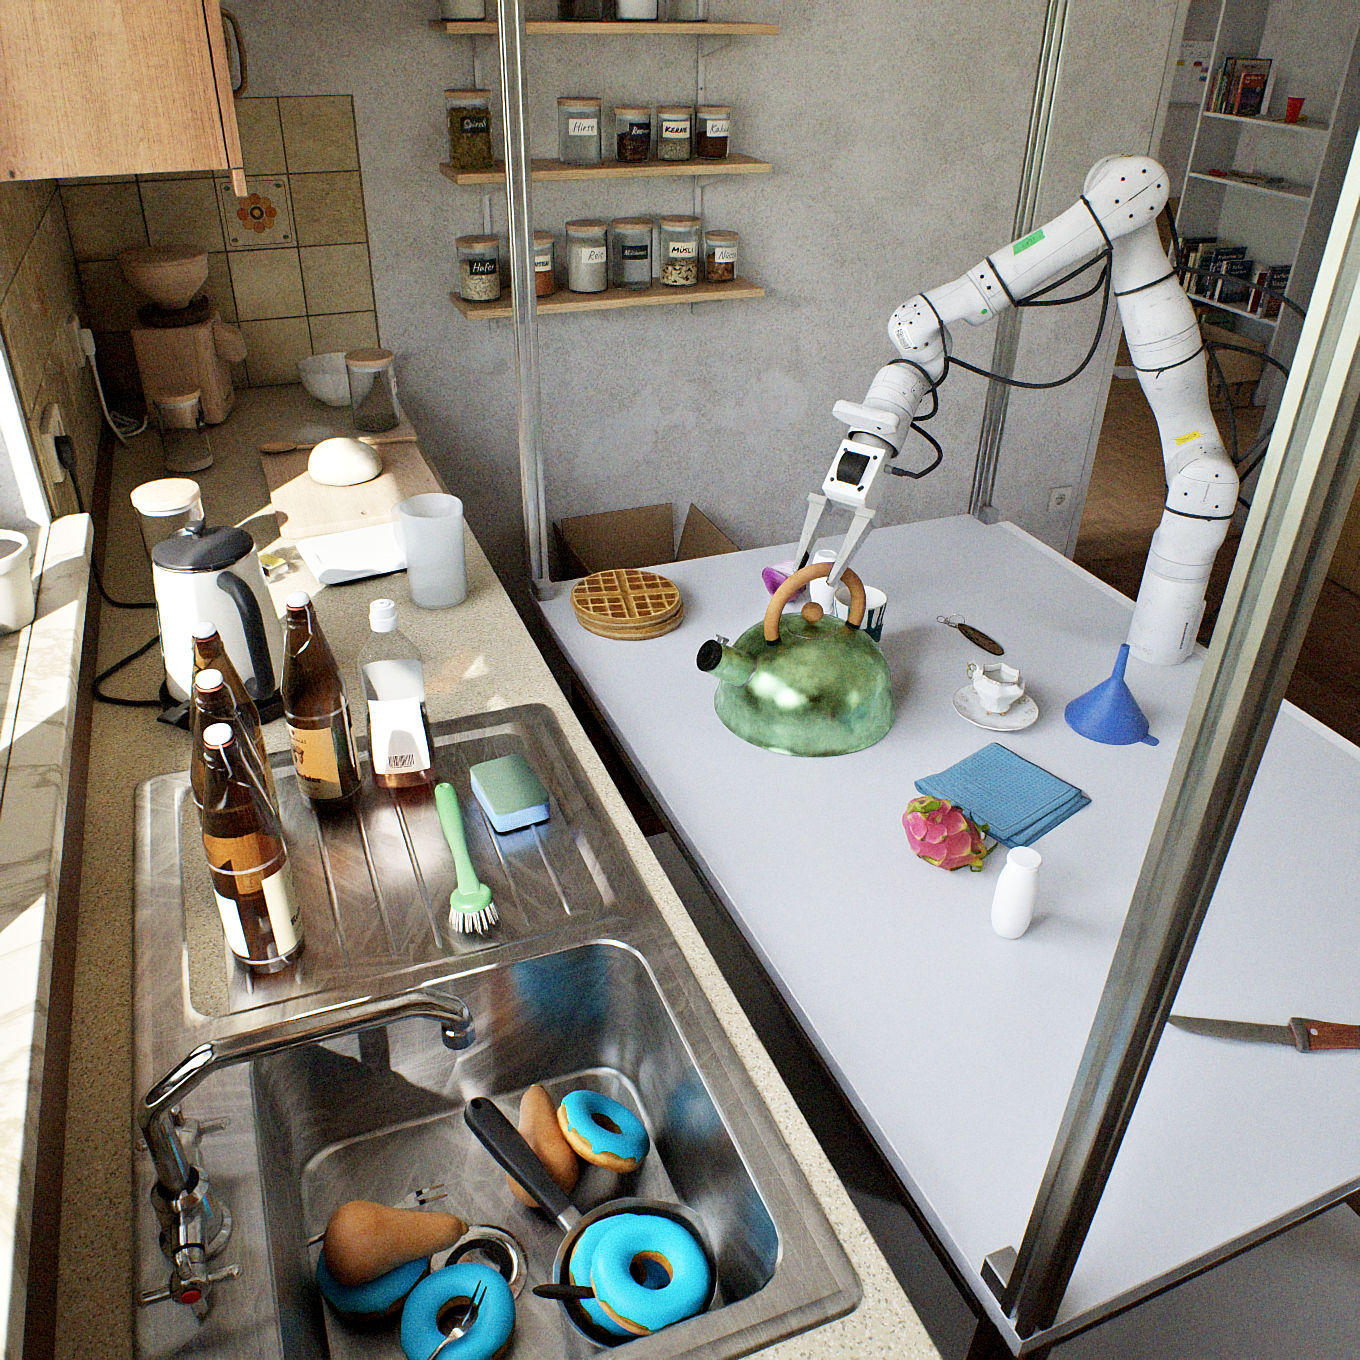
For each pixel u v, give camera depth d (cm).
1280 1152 101.0
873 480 149.1
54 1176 88.1
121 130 138.2
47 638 129.3
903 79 278.2
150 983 106.3
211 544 136.4
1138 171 140.7
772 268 290.8
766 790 145.3
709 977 109.1
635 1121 110.9
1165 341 151.1
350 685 151.8
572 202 264.0
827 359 310.0
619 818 129.3
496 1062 115.1
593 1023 117.5
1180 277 580.7
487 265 250.3
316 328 256.3
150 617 166.4
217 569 133.5
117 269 235.3
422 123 243.8
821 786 146.3
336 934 113.3
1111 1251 92.9
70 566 144.9
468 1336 92.7
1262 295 530.6
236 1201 87.6
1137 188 141.4
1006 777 147.4
